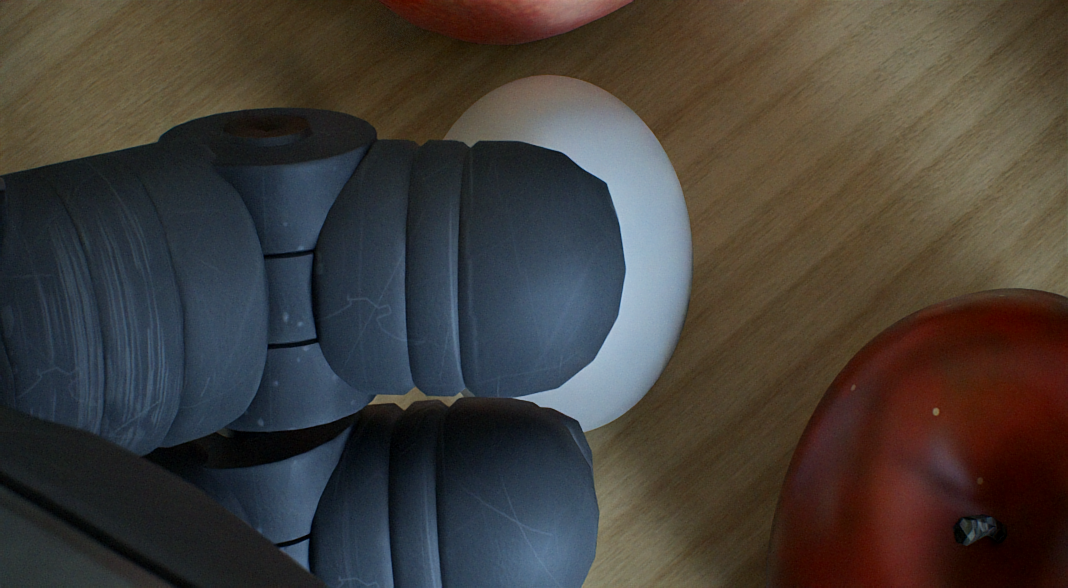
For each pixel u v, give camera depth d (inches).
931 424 9.07
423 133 11.74
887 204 11.65
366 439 5.81
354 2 12.08
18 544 2.05
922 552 9.03
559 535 5.72
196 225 4.96
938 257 11.52
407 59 11.93
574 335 5.24
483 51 11.97
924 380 9.08
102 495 2.22
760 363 11.24
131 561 2.08
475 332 5.19
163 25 11.99
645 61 11.97
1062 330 8.98
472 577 5.67
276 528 5.68
